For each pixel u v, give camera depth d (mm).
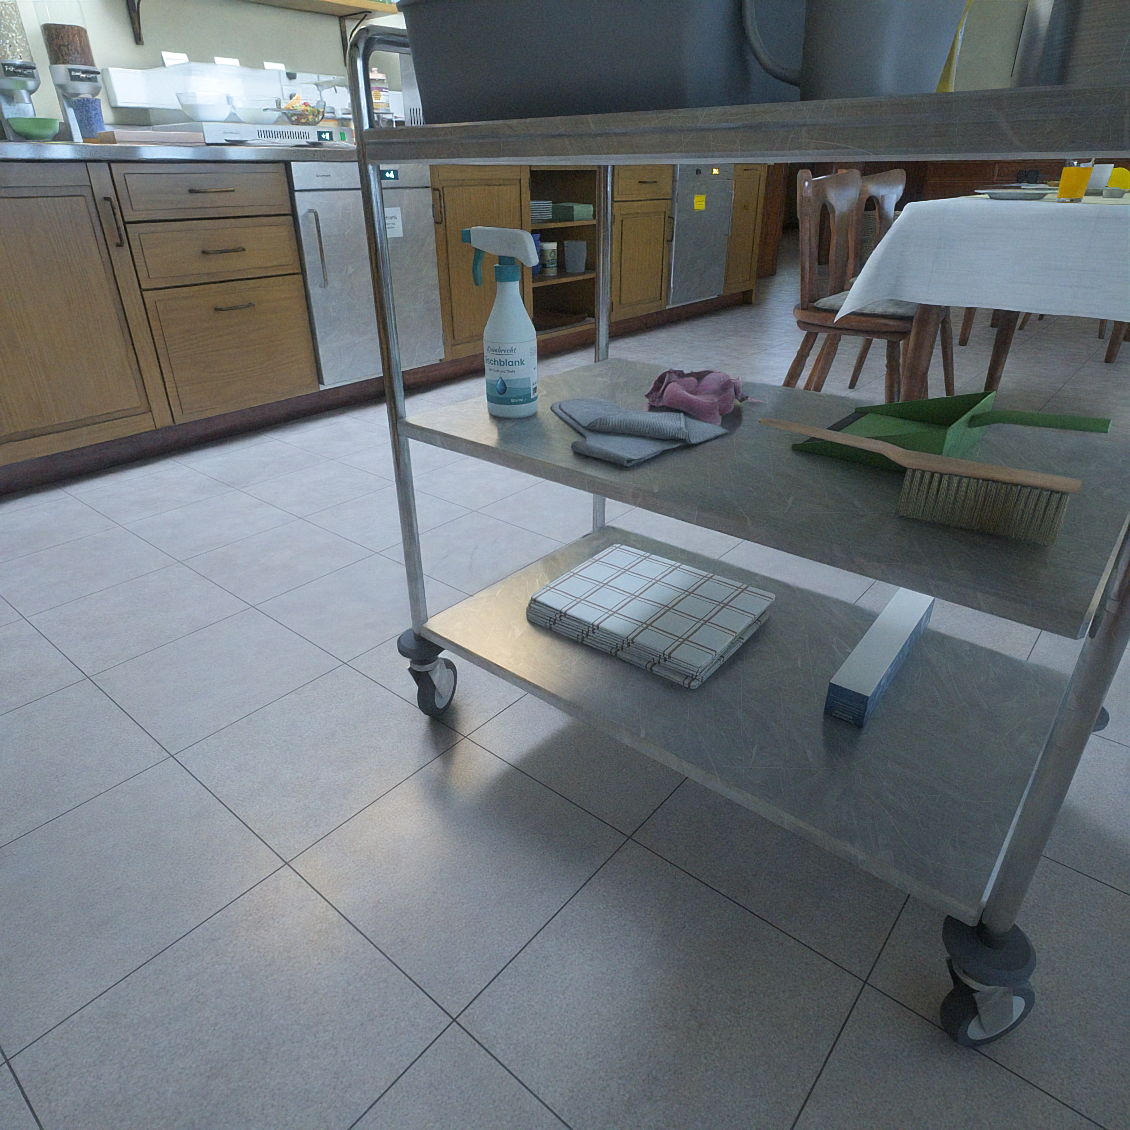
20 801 1116
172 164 2208
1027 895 960
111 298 2190
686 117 610
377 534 1932
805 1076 770
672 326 4478
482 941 908
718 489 781
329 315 2714
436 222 2976
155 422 2384
